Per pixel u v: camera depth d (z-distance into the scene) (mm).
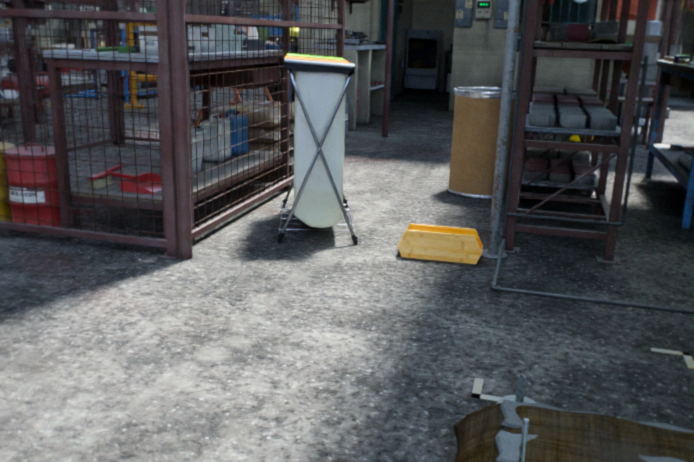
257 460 1648
